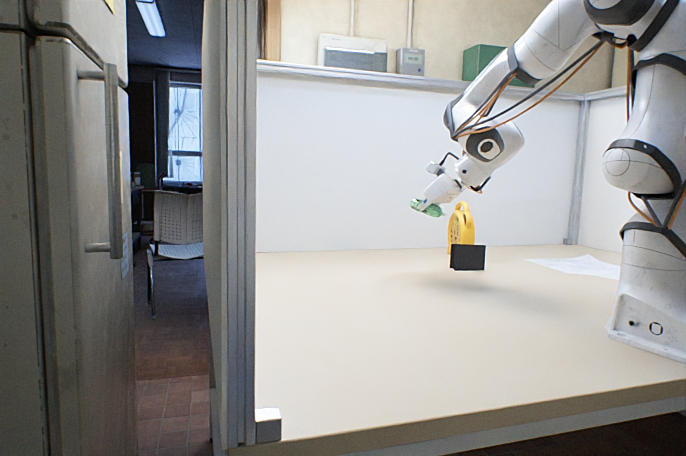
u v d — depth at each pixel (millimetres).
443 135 1858
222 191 454
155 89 7944
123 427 1131
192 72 8115
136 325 2920
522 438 625
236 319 474
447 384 656
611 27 870
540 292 1202
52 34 740
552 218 2077
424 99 1813
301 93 1663
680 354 768
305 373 680
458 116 1149
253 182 462
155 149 8231
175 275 4328
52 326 766
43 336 776
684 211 824
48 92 721
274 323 901
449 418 571
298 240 1728
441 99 1835
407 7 2236
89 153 835
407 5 2234
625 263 882
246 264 470
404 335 852
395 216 1838
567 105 2025
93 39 869
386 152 1792
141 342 2637
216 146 526
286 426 536
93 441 844
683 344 774
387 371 694
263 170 1656
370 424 545
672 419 1931
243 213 469
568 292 1210
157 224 3029
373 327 893
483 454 1656
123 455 1127
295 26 2101
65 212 749
